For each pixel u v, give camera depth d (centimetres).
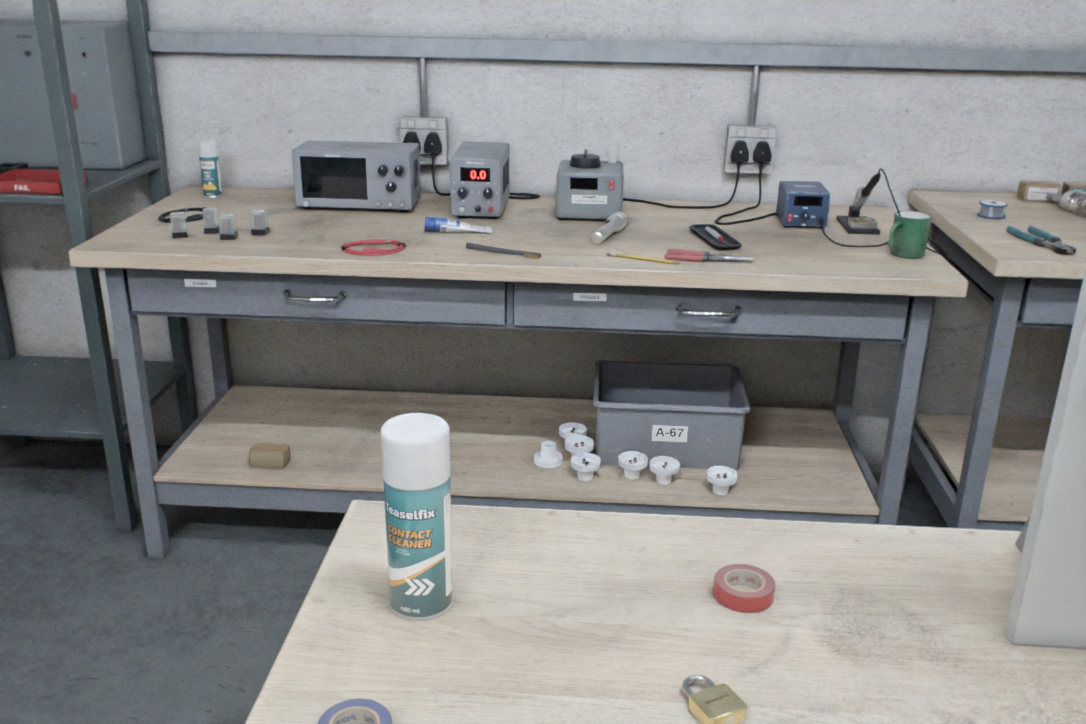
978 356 299.3
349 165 263.8
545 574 108.8
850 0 265.5
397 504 96.5
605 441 265.4
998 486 260.2
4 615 244.4
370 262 227.2
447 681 92.7
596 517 119.9
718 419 260.9
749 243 245.6
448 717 88.3
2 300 310.7
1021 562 97.1
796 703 90.7
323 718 85.3
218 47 277.9
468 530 116.8
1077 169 277.6
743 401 263.7
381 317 237.9
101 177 266.2
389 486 96.6
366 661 95.1
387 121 285.3
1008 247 226.8
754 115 276.0
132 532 279.7
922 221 231.6
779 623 101.5
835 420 295.7
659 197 288.1
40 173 259.6
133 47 277.1
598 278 225.0
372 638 98.3
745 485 258.7
